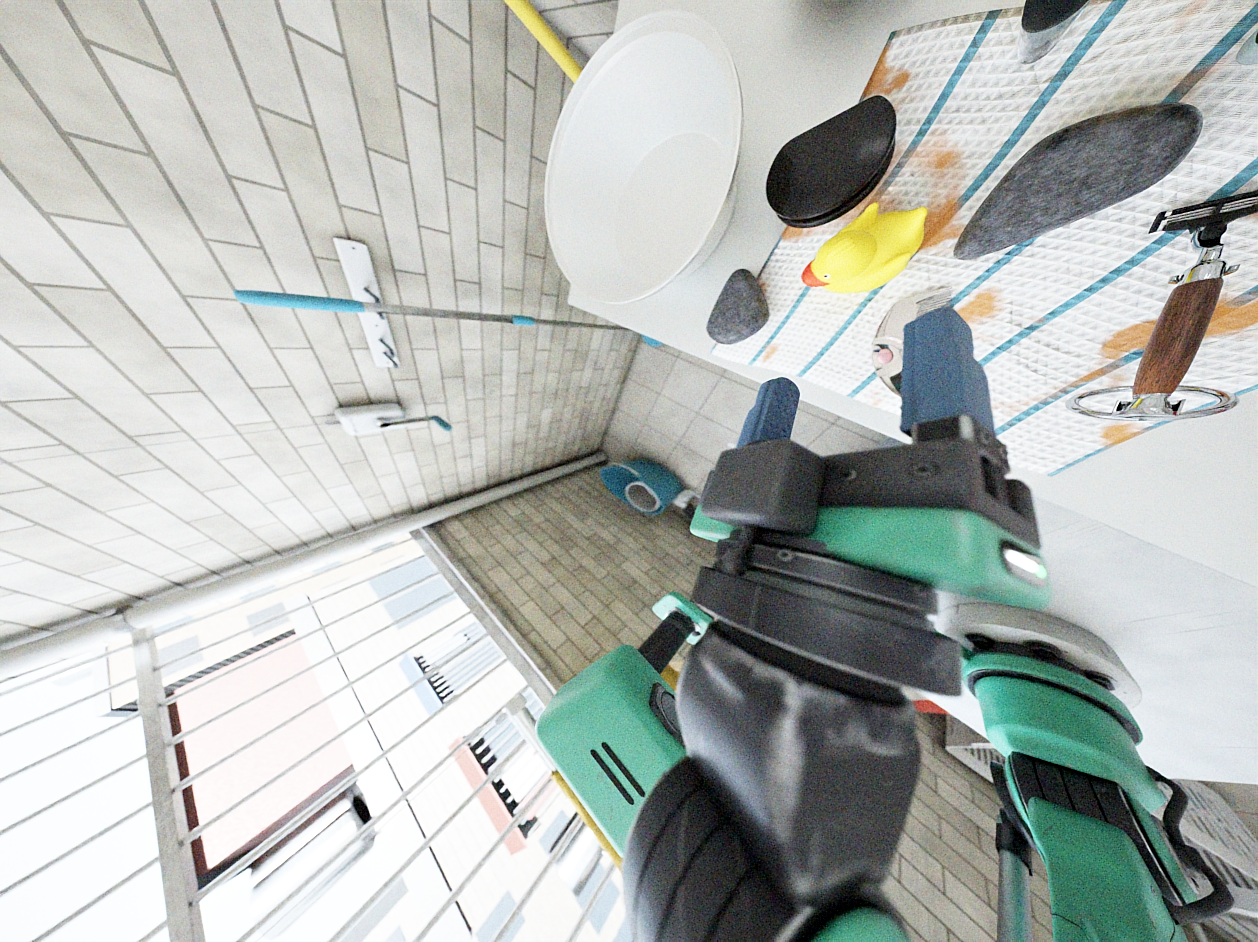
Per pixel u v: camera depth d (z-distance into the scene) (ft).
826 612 0.183
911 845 2.783
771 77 0.843
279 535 3.096
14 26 1.048
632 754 0.498
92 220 1.367
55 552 2.083
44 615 2.296
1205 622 0.909
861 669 0.166
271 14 1.302
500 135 2.038
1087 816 0.702
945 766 3.403
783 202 0.854
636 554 4.807
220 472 2.374
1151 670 1.024
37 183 1.243
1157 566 0.920
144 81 1.237
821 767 0.166
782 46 0.806
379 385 2.682
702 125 0.953
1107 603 1.020
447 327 2.705
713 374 4.209
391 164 1.819
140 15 1.153
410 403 2.994
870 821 0.169
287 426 2.447
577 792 0.503
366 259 2.020
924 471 0.194
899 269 0.777
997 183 0.693
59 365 1.576
